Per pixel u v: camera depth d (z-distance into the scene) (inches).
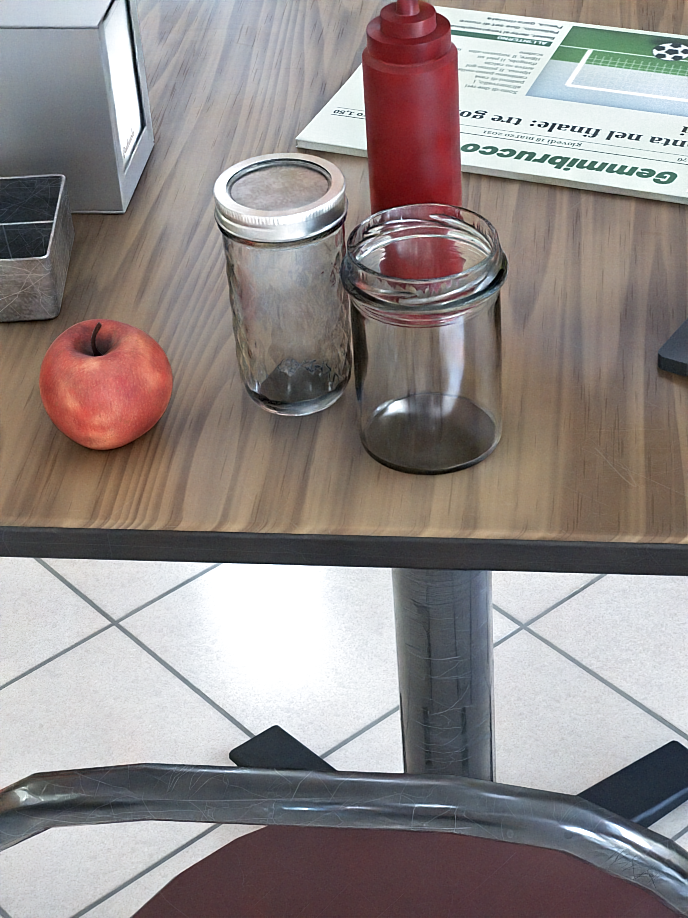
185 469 44.05
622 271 49.39
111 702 80.80
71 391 43.43
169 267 50.80
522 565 42.05
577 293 48.72
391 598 84.80
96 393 43.33
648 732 77.69
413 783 28.10
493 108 56.11
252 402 45.92
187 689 81.13
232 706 80.20
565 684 80.06
